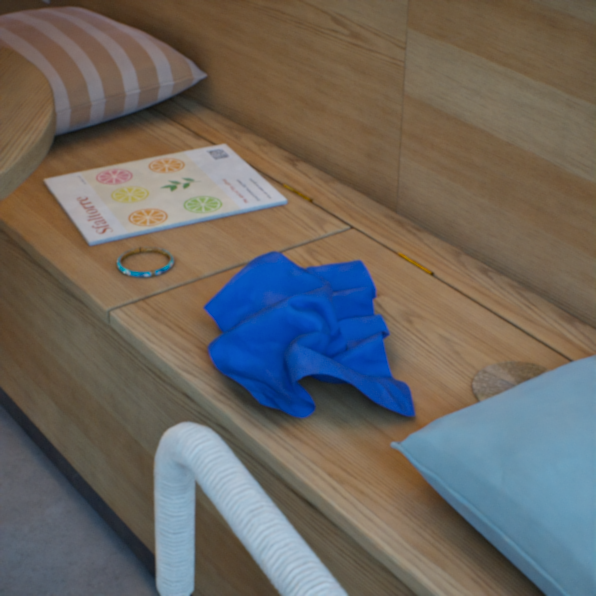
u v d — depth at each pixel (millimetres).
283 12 1606
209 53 1796
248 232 1508
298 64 1622
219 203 1560
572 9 1201
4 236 1581
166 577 902
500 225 1413
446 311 1364
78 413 1580
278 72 1667
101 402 1496
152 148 1718
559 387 1031
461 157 1425
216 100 1828
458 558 1030
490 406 1038
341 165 1626
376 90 1507
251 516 705
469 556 1033
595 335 1333
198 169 1646
